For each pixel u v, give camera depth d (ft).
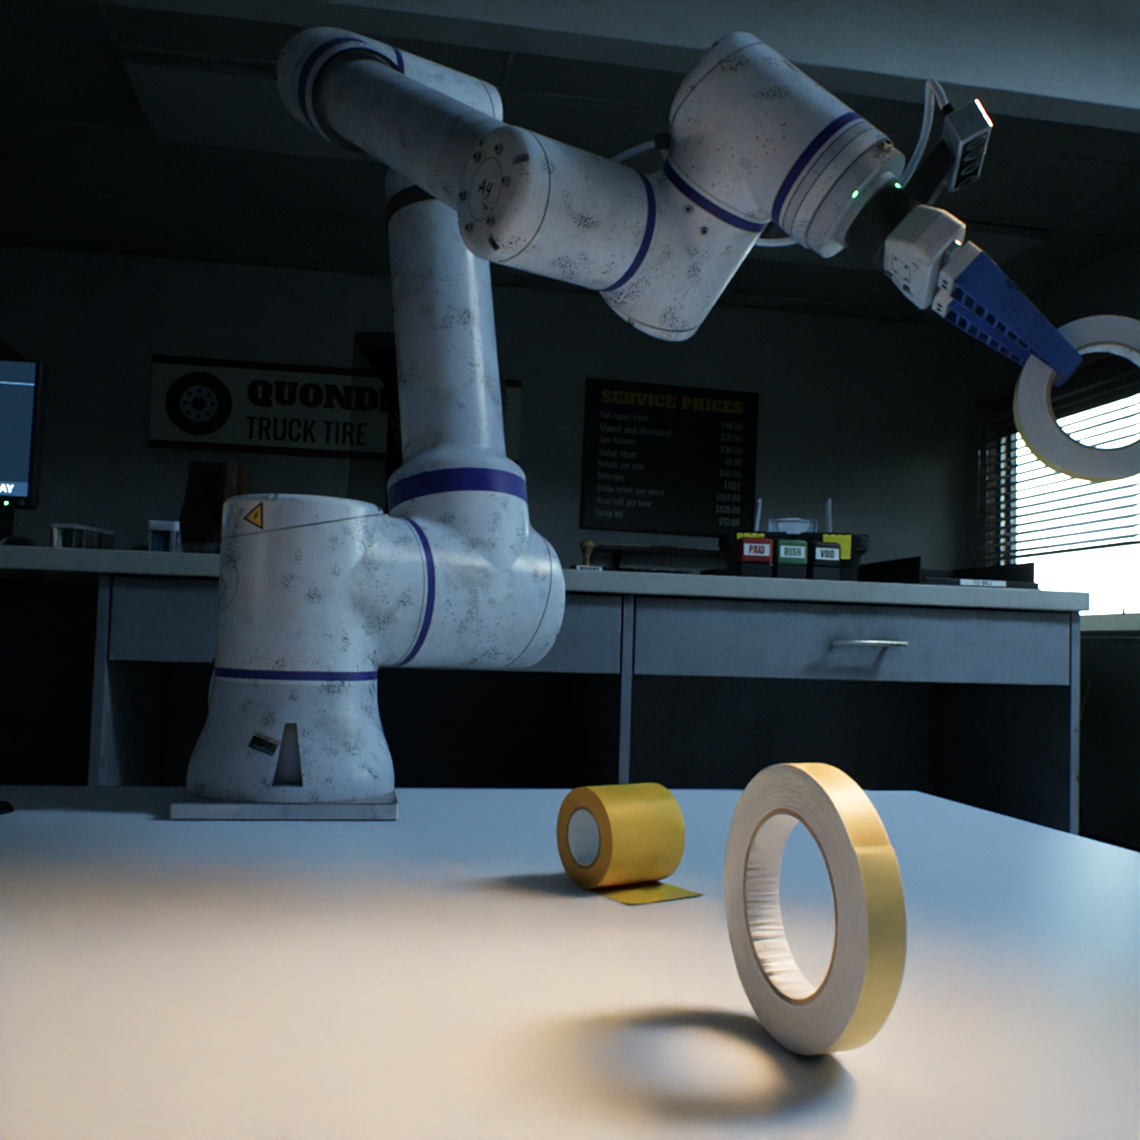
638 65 8.767
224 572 3.447
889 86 8.955
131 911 2.144
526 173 2.586
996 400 18.719
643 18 8.415
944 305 2.756
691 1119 1.287
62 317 17.217
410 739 8.167
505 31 8.330
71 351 17.214
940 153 2.696
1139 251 15.411
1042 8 9.039
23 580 7.648
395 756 8.141
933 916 2.314
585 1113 1.294
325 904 2.257
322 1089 1.337
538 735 8.336
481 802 3.731
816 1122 1.287
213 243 16.911
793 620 6.878
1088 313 16.506
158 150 13.642
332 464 17.832
